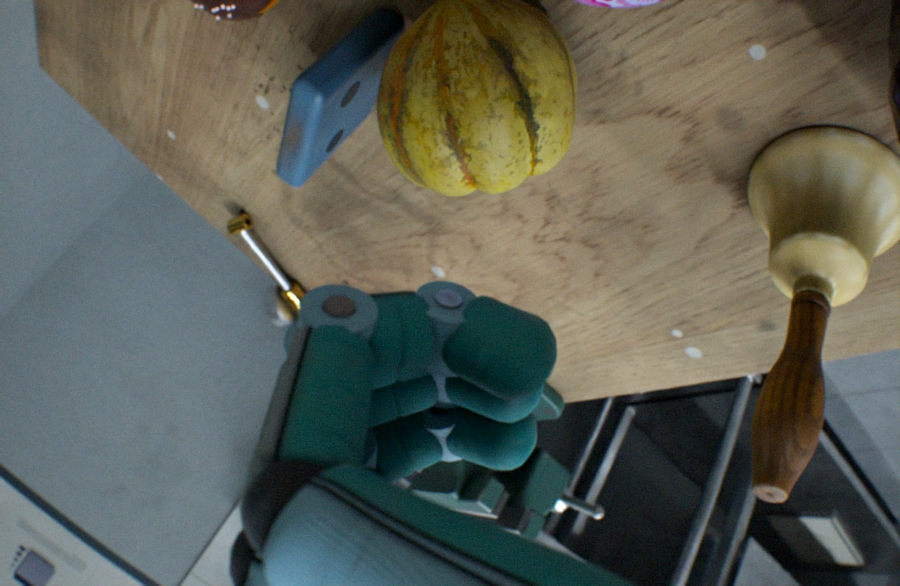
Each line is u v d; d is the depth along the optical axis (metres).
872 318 0.304
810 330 0.217
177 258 1.370
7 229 0.867
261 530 0.072
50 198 0.949
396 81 0.256
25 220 0.912
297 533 0.068
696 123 0.281
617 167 0.329
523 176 0.269
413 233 0.483
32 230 0.973
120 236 1.312
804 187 0.245
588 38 0.277
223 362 1.373
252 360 1.409
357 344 0.099
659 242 0.354
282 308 0.667
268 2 0.320
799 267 0.238
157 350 1.303
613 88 0.292
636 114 0.296
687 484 2.045
